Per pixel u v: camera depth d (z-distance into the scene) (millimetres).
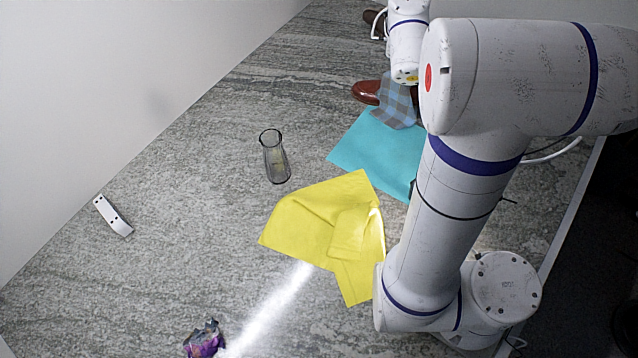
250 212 1256
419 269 663
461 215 510
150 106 1323
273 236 1210
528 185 1257
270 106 1468
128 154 1351
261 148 1376
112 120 1220
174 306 1116
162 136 1424
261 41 1631
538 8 1306
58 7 896
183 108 1463
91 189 1288
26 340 1073
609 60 340
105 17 1017
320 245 1189
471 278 827
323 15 1716
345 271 1144
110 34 1057
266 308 1105
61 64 982
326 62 1569
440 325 828
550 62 343
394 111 1400
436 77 374
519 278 816
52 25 907
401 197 1256
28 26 859
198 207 1273
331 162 1334
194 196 1294
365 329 1064
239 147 1383
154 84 1287
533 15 1337
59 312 1115
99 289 1148
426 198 530
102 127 1201
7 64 862
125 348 1060
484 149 410
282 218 1239
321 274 1147
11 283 1164
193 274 1162
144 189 1316
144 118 1329
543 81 346
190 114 1469
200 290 1138
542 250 1146
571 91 347
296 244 1194
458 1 1491
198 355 1027
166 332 1080
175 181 1326
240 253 1190
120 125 1257
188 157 1372
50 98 1004
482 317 812
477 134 398
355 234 1173
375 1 1749
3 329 1090
